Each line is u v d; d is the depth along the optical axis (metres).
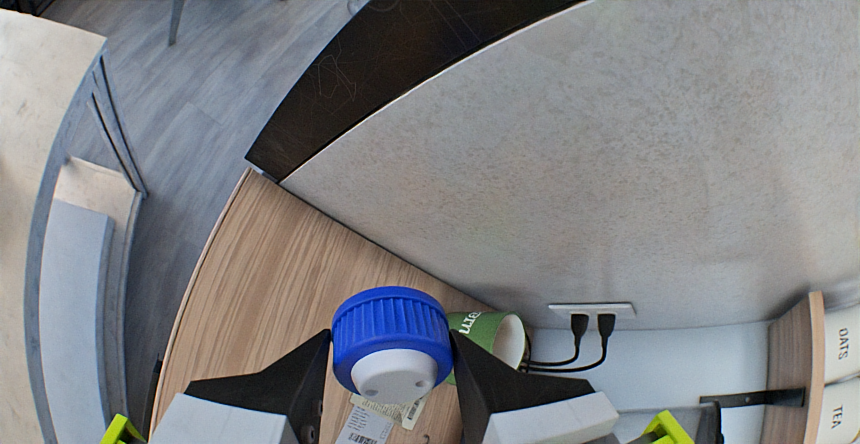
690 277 0.218
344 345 0.101
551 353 0.539
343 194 0.240
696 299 0.261
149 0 0.617
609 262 0.232
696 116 0.092
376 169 0.194
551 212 0.188
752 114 0.076
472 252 0.283
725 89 0.075
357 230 0.308
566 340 0.533
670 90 0.088
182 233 0.791
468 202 0.203
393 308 0.110
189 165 0.828
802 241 0.117
